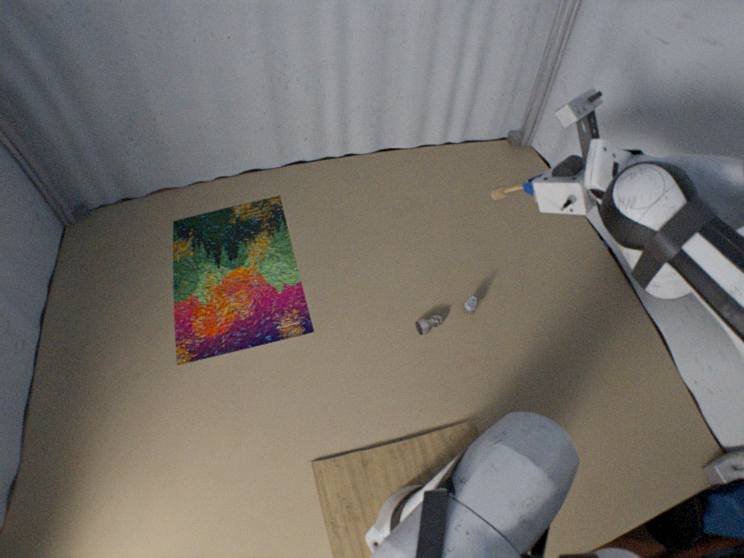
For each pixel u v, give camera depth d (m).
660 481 0.620
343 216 0.981
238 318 0.812
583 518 0.593
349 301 0.844
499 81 1.007
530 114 1.088
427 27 0.830
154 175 0.992
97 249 0.910
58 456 0.616
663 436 0.672
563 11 0.801
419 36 0.847
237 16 0.703
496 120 1.130
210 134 0.940
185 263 0.889
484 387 0.742
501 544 0.259
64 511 0.561
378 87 0.953
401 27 0.826
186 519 0.583
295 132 1.018
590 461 0.653
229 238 0.934
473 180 1.074
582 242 0.962
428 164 1.106
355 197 1.020
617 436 0.678
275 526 0.591
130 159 0.913
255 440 0.674
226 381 0.735
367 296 0.852
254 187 1.036
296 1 0.713
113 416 0.676
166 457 0.643
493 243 0.946
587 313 0.840
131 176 0.952
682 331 0.745
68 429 0.649
